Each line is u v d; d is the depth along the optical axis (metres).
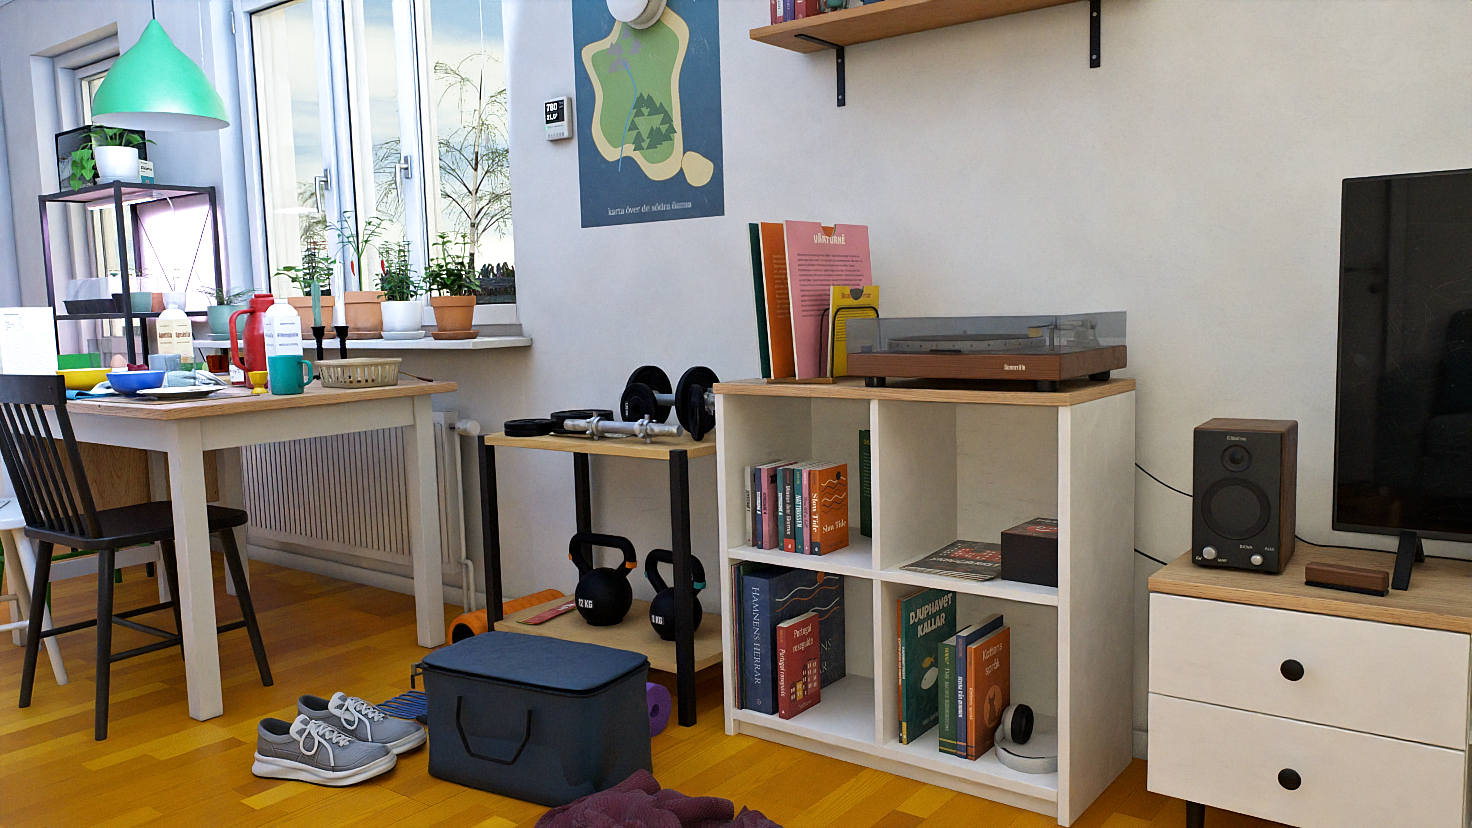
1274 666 1.678
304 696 2.435
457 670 2.172
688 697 2.462
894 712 2.212
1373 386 1.738
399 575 3.728
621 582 2.780
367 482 3.621
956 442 2.379
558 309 3.141
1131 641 2.186
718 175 2.747
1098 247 2.194
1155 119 2.104
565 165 3.067
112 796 2.198
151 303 4.055
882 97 2.451
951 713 2.120
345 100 3.834
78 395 2.828
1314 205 1.956
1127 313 2.173
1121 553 2.117
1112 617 2.091
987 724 2.135
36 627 2.710
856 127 2.498
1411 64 1.847
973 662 2.079
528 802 2.118
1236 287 2.047
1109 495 2.049
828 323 2.299
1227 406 2.077
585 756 2.056
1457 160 1.822
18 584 3.113
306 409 2.771
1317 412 1.986
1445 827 1.561
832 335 2.232
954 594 2.320
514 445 2.726
